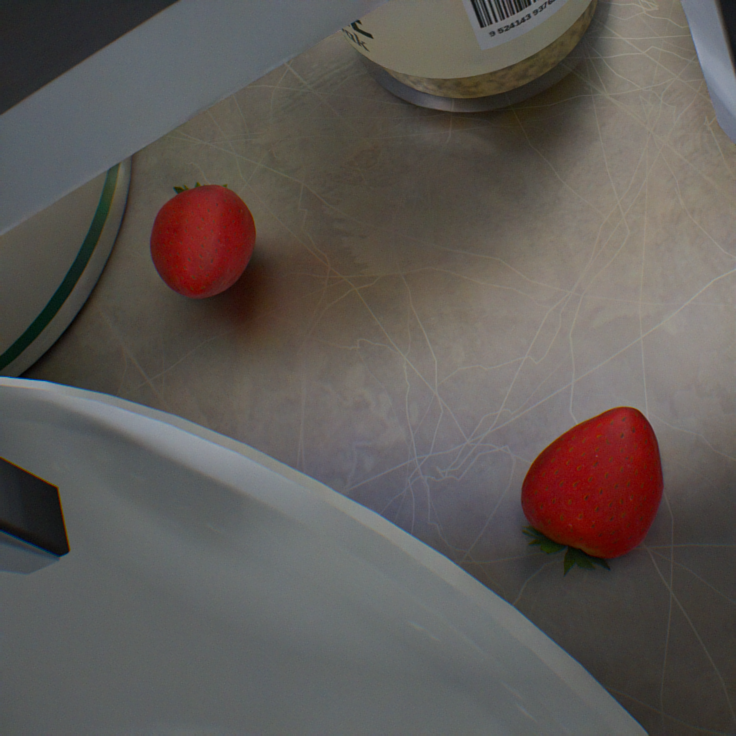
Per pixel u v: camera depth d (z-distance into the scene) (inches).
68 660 5.69
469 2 7.66
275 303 8.51
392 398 7.86
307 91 9.64
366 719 5.09
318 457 7.69
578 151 8.72
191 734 5.77
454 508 7.27
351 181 9.02
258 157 9.36
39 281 8.03
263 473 4.10
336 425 7.82
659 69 8.98
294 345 8.27
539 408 7.58
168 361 8.40
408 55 8.29
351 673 5.02
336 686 5.13
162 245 7.97
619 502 6.26
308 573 4.54
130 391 8.31
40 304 8.16
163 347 8.48
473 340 7.99
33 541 4.07
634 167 8.52
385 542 3.84
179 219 8.00
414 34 7.99
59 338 8.72
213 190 8.31
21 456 4.81
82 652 5.67
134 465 4.53
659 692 6.19
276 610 5.09
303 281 8.58
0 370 8.22
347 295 8.43
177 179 9.41
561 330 7.89
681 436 7.23
